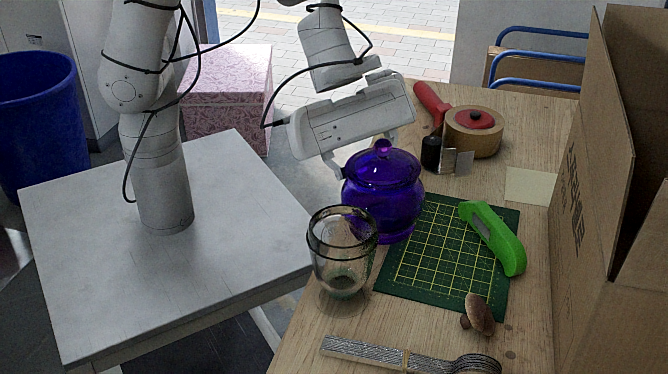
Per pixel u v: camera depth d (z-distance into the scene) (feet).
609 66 1.976
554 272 2.630
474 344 2.420
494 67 6.410
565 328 2.239
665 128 2.669
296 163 8.175
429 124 3.813
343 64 2.691
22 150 6.761
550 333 2.465
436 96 3.810
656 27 2.497
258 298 3.086
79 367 2.692
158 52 2.652
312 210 7.356
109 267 3.126
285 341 2.429
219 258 3.184
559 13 6.869
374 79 2.976
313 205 7.435
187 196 3.305
